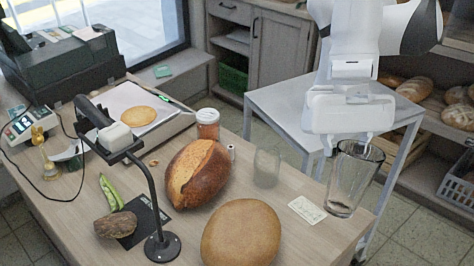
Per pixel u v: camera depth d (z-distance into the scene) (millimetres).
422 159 2220
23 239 2185
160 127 1209
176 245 938
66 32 1683
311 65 2238
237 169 1139
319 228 950
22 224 2272
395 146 2045
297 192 1048
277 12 2195
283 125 1250
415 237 1955
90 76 1522
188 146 1080
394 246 1927
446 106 1918
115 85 1556
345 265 1073
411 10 691
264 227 852
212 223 873
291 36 2209
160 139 1236
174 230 988
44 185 1164
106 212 1057
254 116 2870
